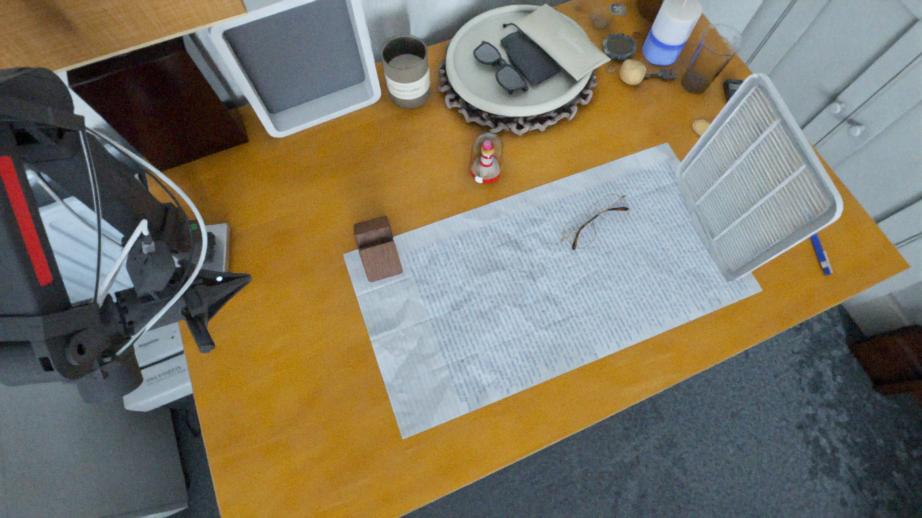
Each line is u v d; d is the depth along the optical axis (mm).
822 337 1517
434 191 861
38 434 887
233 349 752
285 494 677
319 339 760
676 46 929
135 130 767
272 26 746
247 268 803
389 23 945
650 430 1408
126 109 727
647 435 1403
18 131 458
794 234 635
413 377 739
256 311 775
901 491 1352
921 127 1160
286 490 679
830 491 1351
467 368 745
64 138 490
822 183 574
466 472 690
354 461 694
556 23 915
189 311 583
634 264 813
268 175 870
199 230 725
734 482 1358
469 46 938
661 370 747
